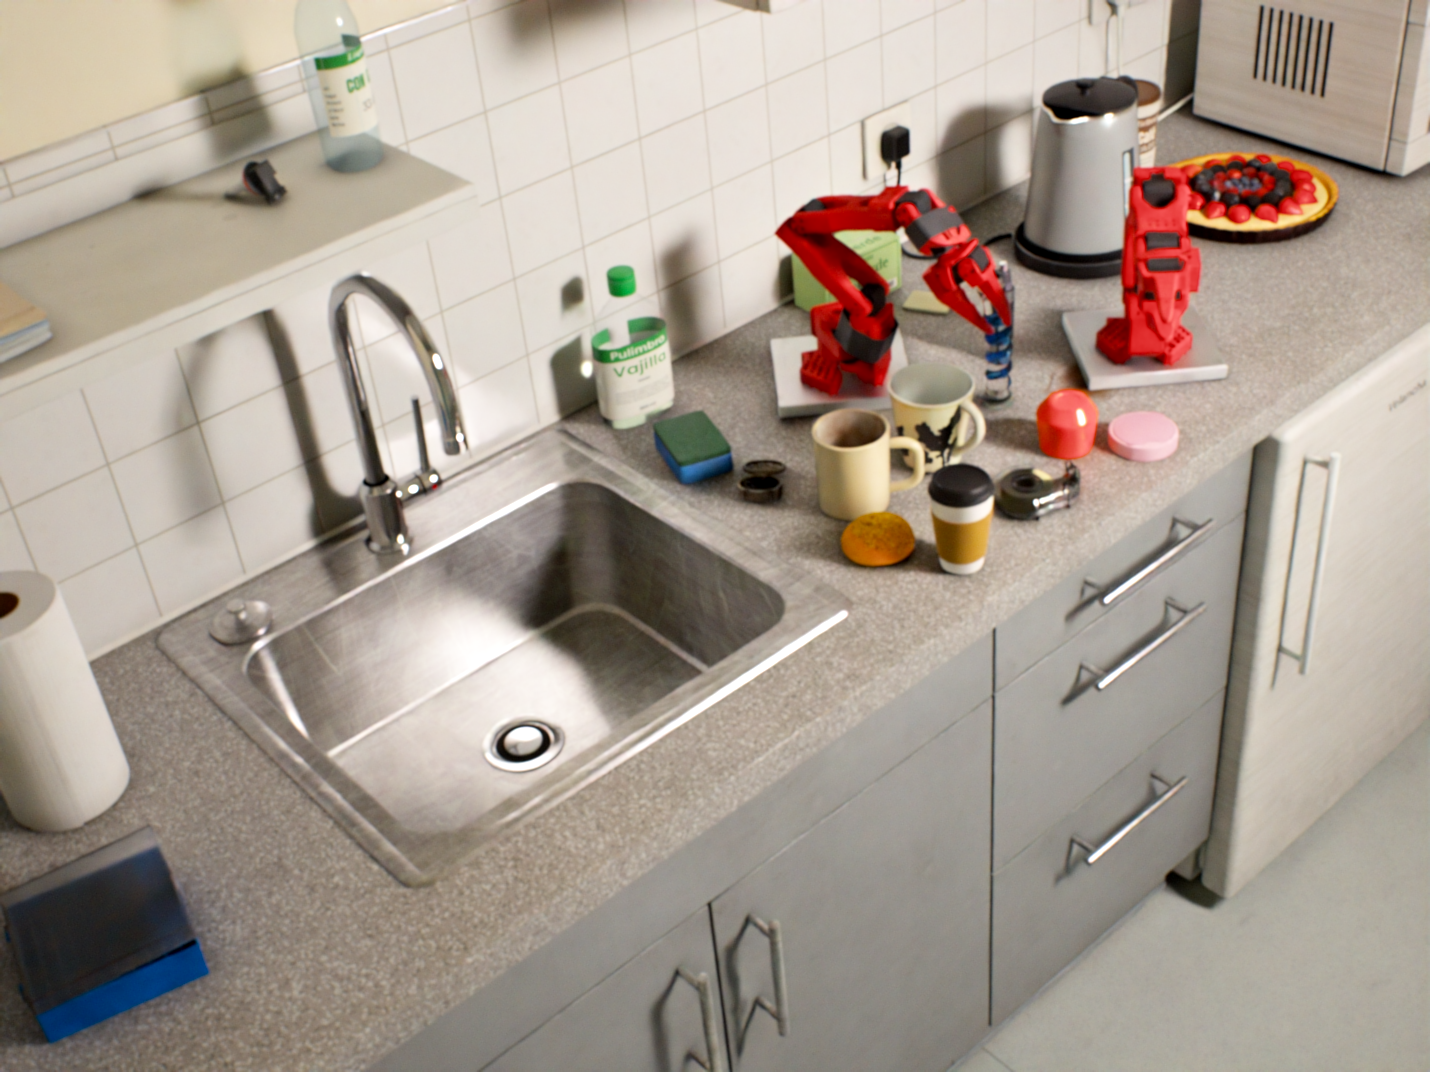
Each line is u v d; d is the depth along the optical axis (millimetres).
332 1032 1353
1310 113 2431
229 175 1625
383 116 1747
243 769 1613
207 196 1589
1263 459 2055
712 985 1733
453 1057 1502
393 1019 1368
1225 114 2547
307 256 1473
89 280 1466
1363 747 2595
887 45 2196
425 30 1740
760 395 2074
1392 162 2361
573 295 2012
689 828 1531
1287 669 2283
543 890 1455
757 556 1807
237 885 1492
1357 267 2195
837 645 1681
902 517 1798
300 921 1452
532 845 1499
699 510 1883
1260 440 1969
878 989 1968
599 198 1980
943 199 2394
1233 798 2368
